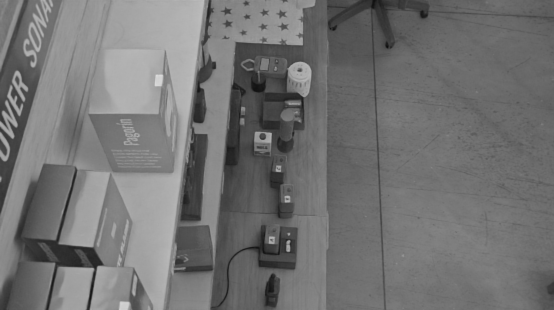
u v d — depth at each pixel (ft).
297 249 6.623
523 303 9.387
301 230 6.733
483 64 11.648
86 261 3.249
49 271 2.991
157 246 3.760
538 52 11.812
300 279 6.459
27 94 3.181
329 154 10.628
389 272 9.598
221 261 6.544
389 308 9.318
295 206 6.874
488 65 11.638
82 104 4.176
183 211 5.257
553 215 10.122
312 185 7.007
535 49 11.847
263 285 6.421
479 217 10.084
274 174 6.687
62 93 3.806
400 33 11.993
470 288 9.491
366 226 9.975
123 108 3.426
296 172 7.086
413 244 9.833
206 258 4.868
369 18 12.172
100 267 3.005
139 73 3.547
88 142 4.115
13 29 3.038
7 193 3.064
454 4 12.390
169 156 3.833
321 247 6.639
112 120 3.467
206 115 5.884
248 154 7.194
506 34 12.022
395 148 10.707
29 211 3.146
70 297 2.930
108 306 2.911
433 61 11.665
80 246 3.061
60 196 3.190
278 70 7.690
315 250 6.621
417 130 10.897
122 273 2.992
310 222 6.781
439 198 10.243
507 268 9.659
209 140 5.747
